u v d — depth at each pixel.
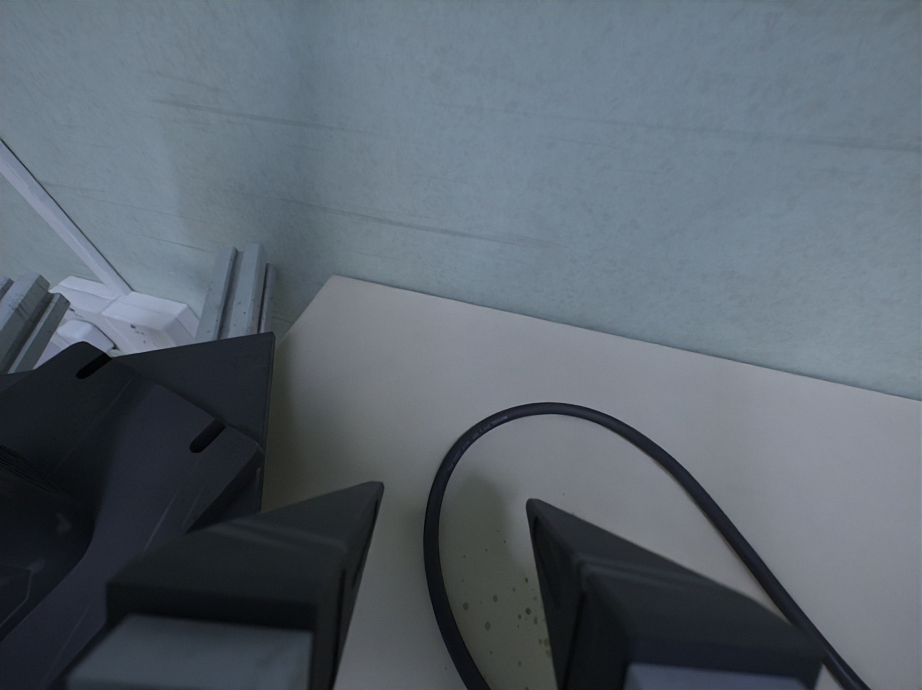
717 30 0.141
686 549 0.177
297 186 0.253
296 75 0.199
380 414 0.221
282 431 0.214
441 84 0.182
